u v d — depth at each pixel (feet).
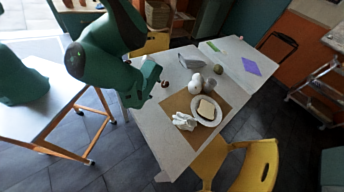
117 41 0.869
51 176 2.808
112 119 3.598
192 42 9.000
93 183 2.922
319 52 6.507
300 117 6.781
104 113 3.392
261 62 4.126
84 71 0.723
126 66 1.030
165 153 1.540
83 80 0.765
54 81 1.940
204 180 2.329
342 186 3.734
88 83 0.804
